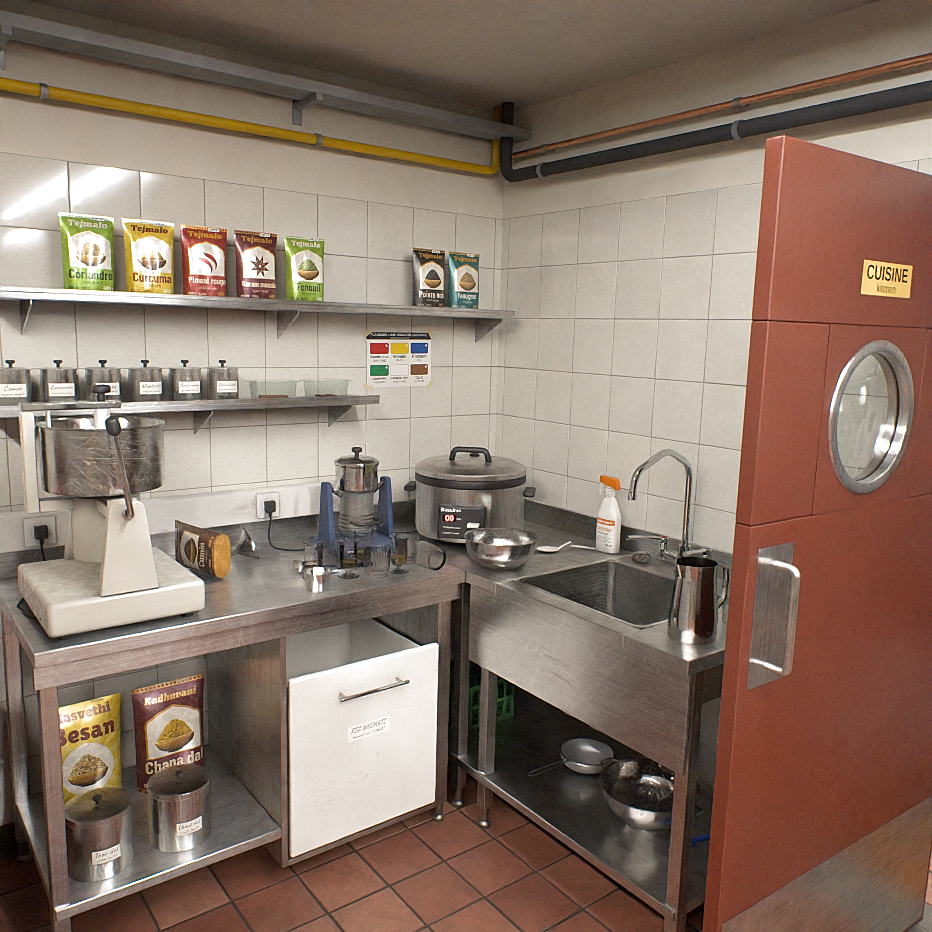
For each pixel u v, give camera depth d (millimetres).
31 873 2493
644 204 2804
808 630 1790
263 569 2604
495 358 3484
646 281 2822
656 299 2793
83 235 2362
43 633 2023
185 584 2128
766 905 1855
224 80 2557
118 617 2033
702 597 2046
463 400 3413
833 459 1740
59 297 2263
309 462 3024
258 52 2675
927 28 2053
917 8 2068
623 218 2883
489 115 3290
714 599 2063
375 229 3051
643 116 2781
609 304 2965
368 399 2904
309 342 2955
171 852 2295
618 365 2952
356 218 2998
